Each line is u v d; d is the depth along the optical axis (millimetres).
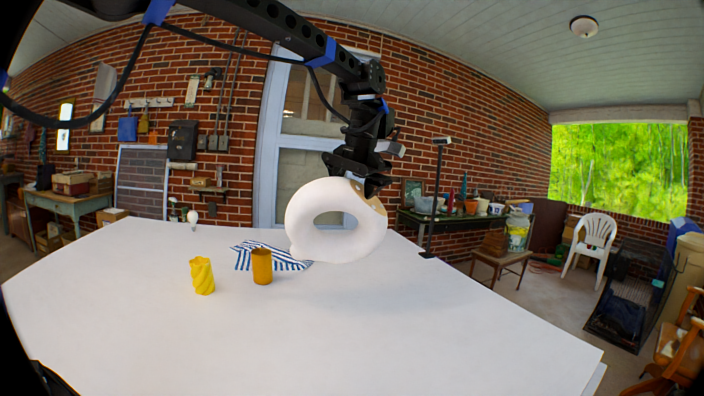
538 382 223
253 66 1519
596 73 1373
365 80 344
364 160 401
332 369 322
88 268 275
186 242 740
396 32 1862
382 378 308
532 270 2180
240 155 1584
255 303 492
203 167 1477
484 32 1566
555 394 173
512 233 1741
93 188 868
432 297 622
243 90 1521
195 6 108
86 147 918
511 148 2649
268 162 1694
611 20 612
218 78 1427
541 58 1640
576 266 2088
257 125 1641
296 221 401
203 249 725
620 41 727
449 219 1743
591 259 1994
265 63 1550
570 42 1169
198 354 259
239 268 650
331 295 601
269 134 1671
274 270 697
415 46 1992
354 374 315
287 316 469
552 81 2010
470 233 2508
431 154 2176
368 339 424
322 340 405
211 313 396
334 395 258
